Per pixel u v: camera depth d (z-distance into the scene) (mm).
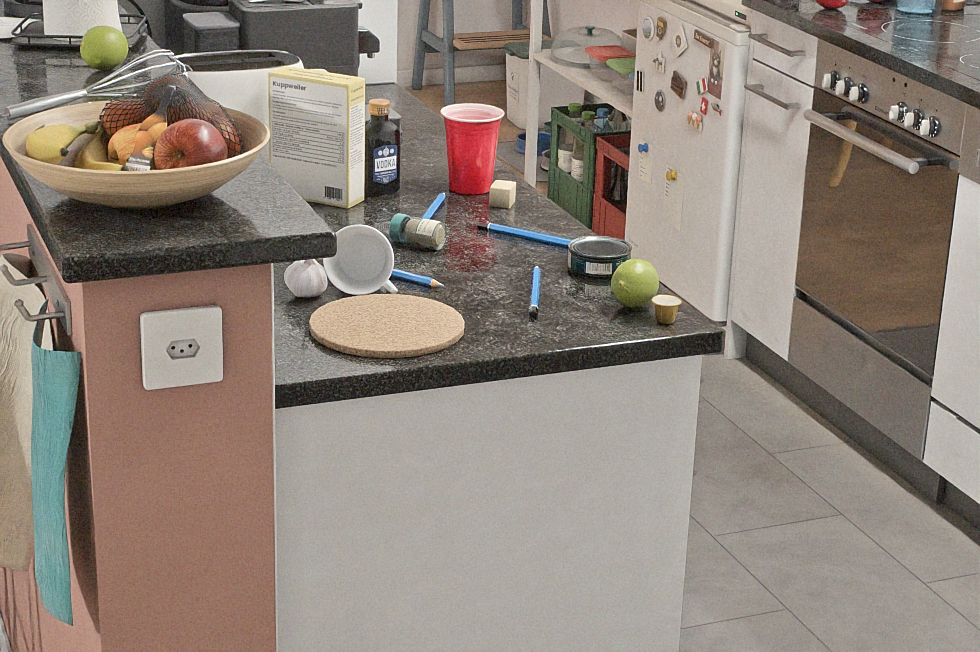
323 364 2199
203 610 2185
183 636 2188
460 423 2263
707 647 3356
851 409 4176
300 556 2247
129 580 2135
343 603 2293
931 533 3788
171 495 2116
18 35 2728
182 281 2029
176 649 2190
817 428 4244
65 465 2061
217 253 1984
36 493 2196
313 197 2756
